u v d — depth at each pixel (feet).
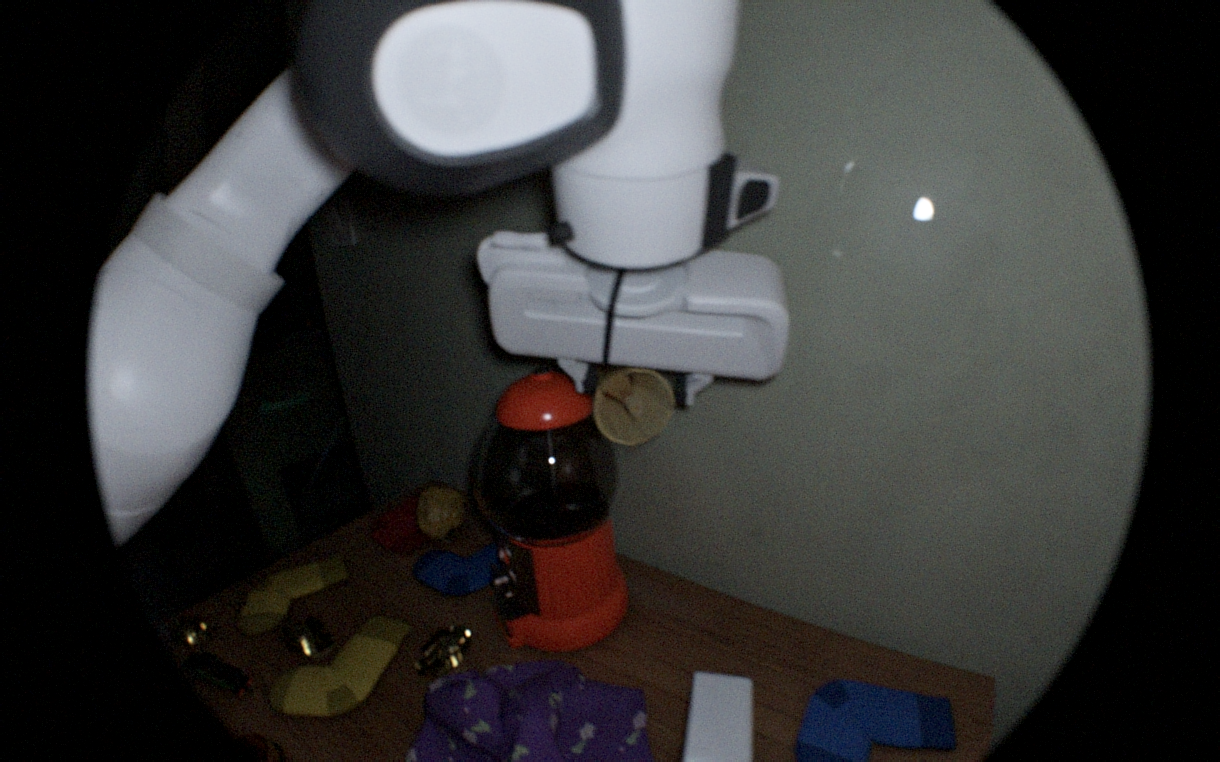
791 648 1.411
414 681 1.338
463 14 0.401
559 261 0.935
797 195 1.210
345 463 8.736
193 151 4.652
